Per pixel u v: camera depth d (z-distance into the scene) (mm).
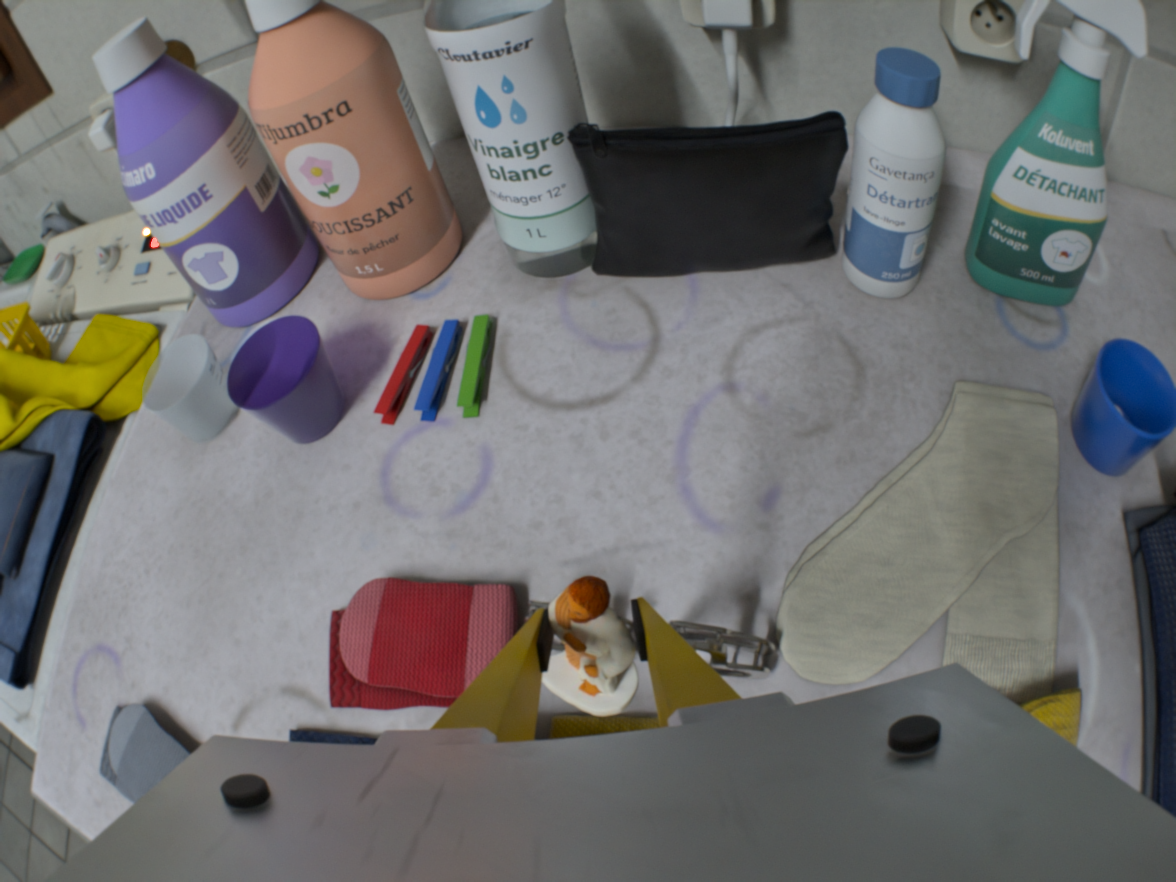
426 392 418
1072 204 311
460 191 540
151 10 445
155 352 549
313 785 65
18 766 1204
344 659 336
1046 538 306
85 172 646
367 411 436
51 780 321
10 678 360
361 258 446
